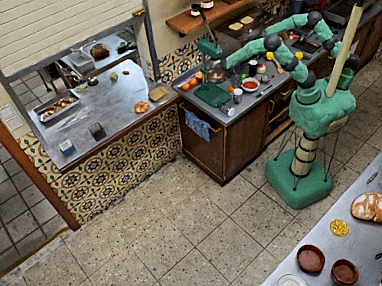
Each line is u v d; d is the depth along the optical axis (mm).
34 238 2728
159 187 2989
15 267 2563
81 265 2541
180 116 2777
